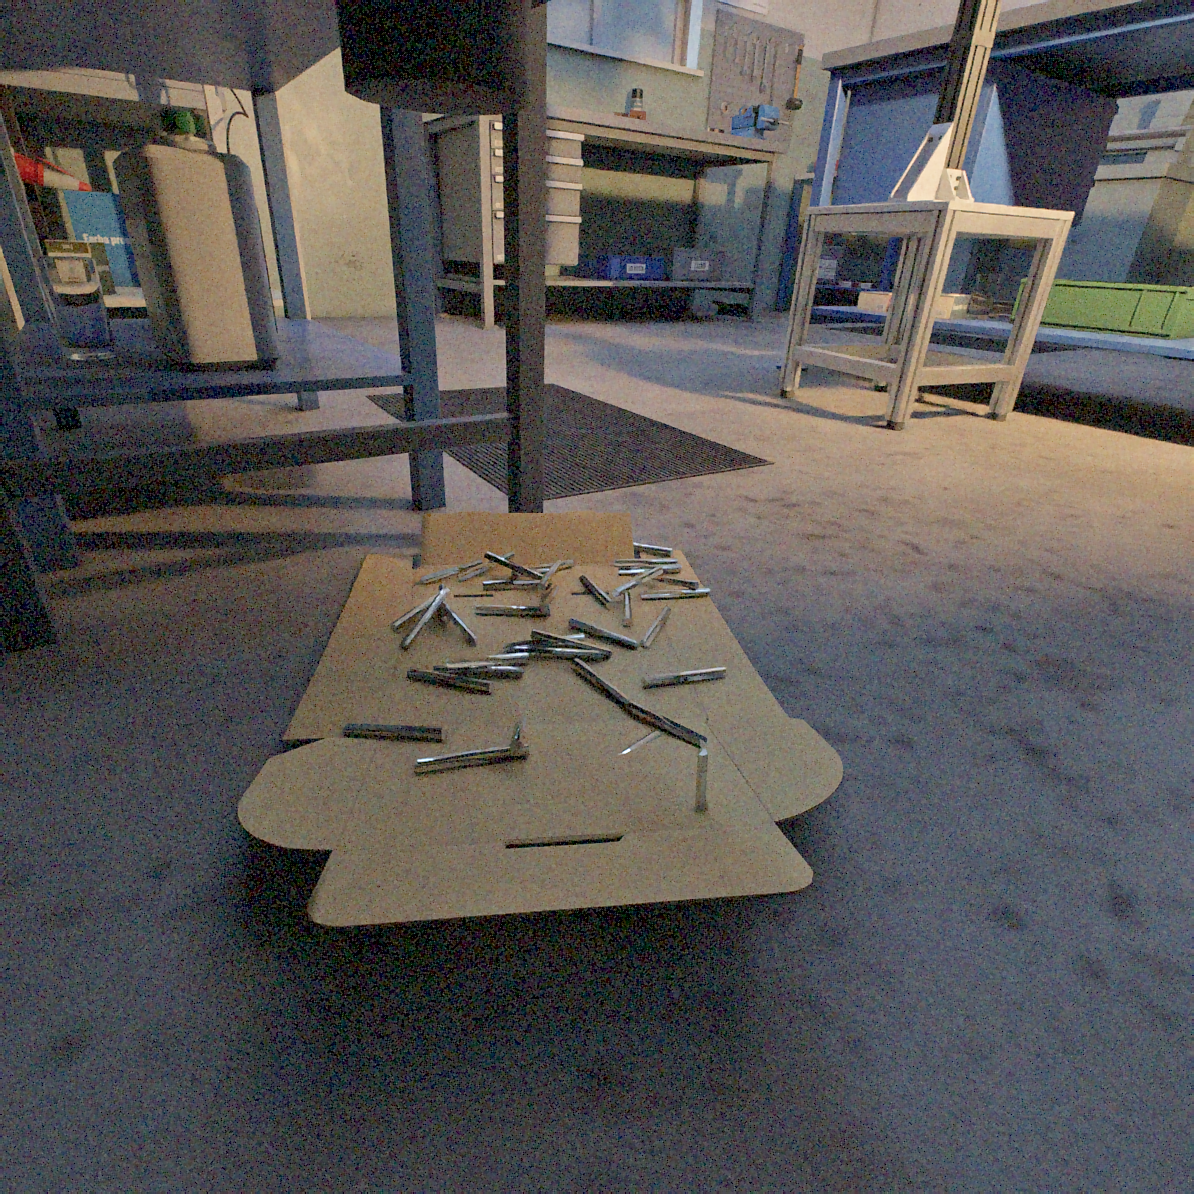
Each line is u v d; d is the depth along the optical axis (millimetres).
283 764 476
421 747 511
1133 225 3238
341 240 3316
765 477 1232
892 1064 339
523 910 330
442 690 594
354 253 3369
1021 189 1971
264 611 722
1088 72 1950
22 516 749
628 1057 337
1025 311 1653
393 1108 313
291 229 1414
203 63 1114
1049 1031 357
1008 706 620
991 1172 300
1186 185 3264
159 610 715
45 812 463
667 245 4330
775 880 355
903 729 583
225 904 405
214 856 436
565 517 868
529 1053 337
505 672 612
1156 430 1738
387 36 256
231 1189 284
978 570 894
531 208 736
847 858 455
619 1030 349
